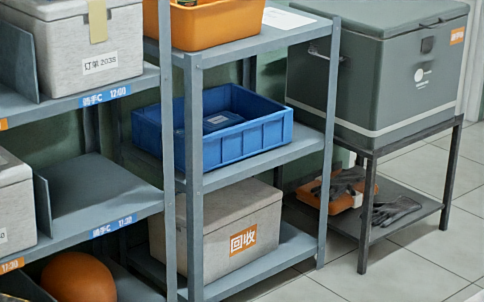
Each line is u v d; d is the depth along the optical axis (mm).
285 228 2999
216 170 2512
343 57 2692
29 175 2032
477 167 3669
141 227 2901
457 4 2795
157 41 2379
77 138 2590
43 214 2146
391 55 2612
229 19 2331
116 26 2048
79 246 2750
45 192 2097
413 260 3006
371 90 2647
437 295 2817
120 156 2657
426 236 3153
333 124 2709
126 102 2665
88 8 1975
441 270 2951
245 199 2728
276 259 2820
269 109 2701
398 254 3041
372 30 2572
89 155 2594
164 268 2765
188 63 2235
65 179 2451
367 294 2819
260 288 2844
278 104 2658
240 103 2808
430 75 2790
